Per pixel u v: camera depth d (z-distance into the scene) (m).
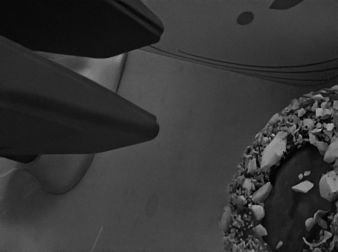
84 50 0.137
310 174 0.182
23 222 0.366
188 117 0.282
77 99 0.114
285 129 0.187
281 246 0.184
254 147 0.196
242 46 0.211
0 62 0.104
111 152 0.318
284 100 0.243
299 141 0.185
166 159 0.286
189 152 0.276
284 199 0.187
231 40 0.208
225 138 0.262
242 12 0.201
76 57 0.337
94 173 0.325
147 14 0.130
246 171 0.196
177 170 0.279
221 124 0.265
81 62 0.334
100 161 0.323
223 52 0.212
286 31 0.209
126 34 0.132
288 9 0.205
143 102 0.309
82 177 0.332
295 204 0.183
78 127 0.119
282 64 0.220
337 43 0.217
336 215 0.169
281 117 0.190
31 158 0.332
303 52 0.217
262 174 0.191
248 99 0.257
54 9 0.127
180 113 0.286
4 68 0.104
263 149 0.192
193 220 0.264
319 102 0.184
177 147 0.282
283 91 0.244
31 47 0.137
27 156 0.331
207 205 0.260
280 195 0.188
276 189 0.189
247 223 0.192
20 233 0.365
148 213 0.286
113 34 0.132
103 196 0.314
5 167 0.398
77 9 0.126
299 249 0.176
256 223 0.191
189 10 0.196
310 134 0.181
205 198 0.262
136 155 0.303
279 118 0.191
